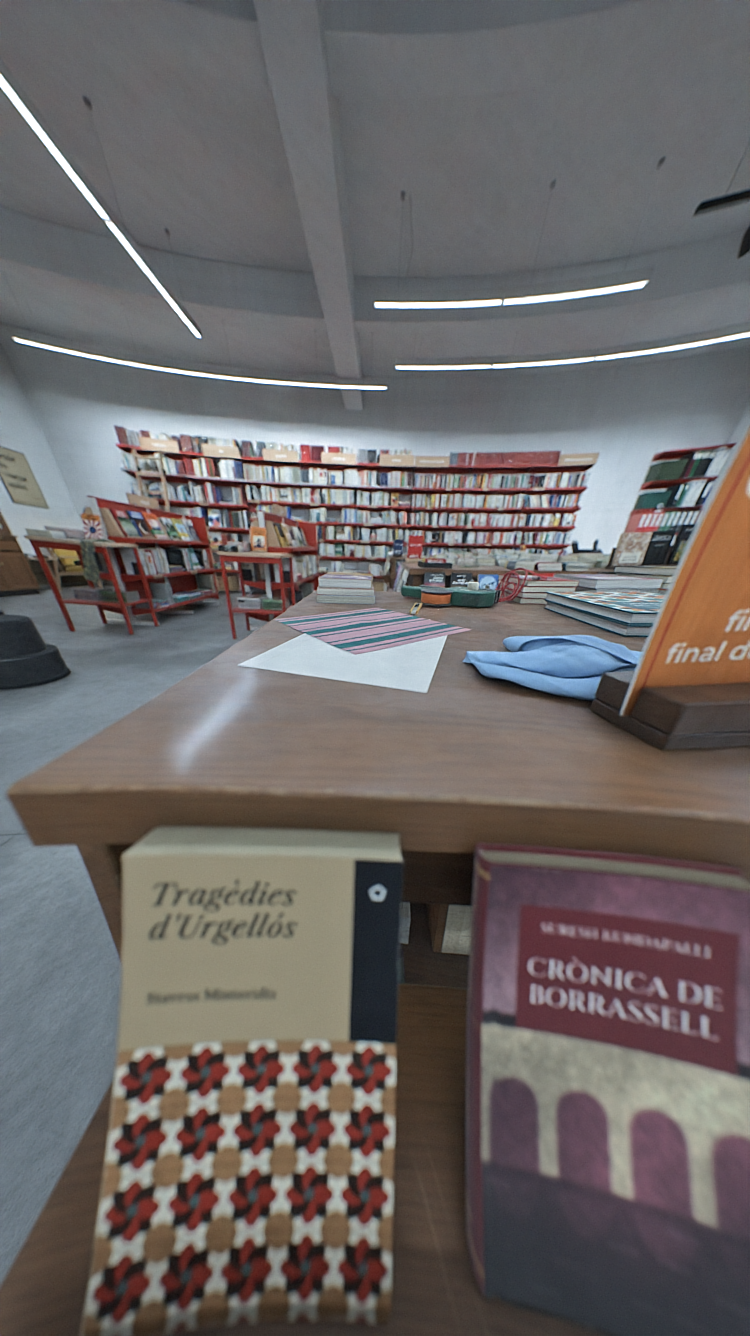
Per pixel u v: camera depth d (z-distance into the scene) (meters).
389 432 5.929
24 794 0.180
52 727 1.868
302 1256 0.194
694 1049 0.183
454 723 0.252
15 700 2.152
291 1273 0.195
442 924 0.738
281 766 0.197
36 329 5.649
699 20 2.288
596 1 2.187
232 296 3.924
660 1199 0.194
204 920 0.170
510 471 6.112
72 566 6.041
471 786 0.185
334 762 0.202
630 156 3.062
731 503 0.199
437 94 2.369
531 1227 0.198
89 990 0.834
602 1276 0.199
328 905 0.169
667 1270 0.198
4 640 2.245
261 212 3.350
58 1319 0.207
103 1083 0.718
